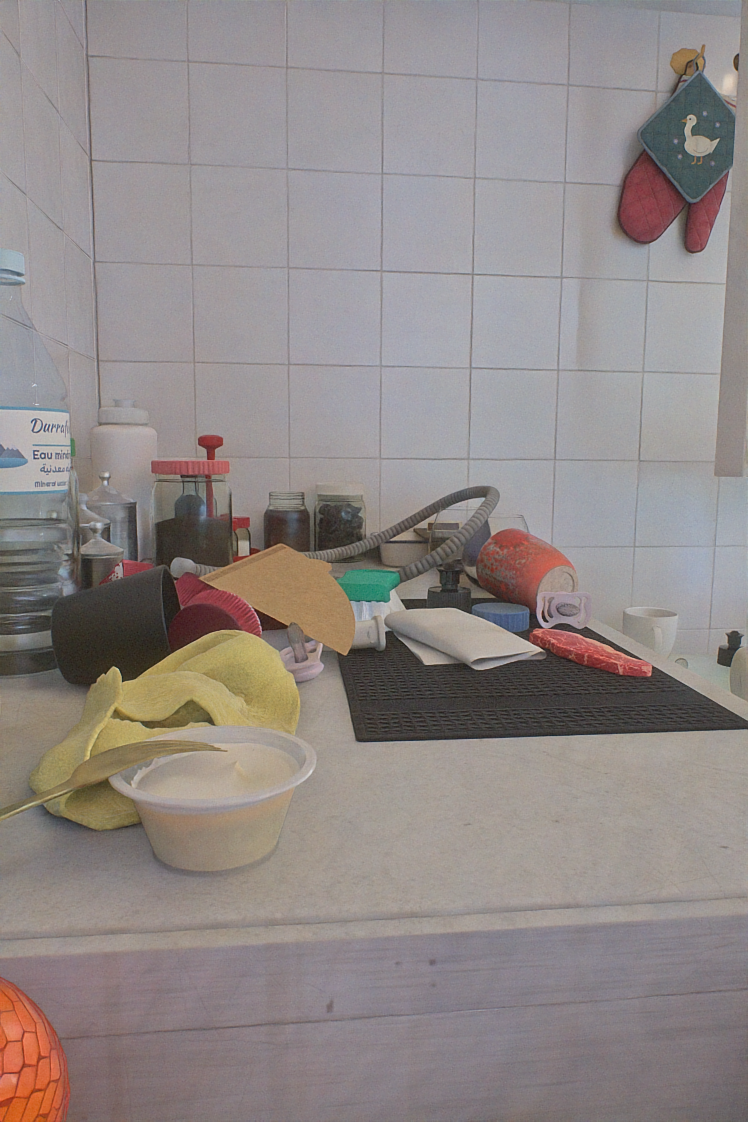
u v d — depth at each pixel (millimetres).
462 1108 301
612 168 1306
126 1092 285
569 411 1354
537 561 816
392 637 739
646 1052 307
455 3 1243
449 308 1308
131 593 563
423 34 1244
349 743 474
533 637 712
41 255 972
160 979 280
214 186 1241
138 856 338
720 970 306
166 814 311
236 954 282
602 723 505
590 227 1315
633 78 1289
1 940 283
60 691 572
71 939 283
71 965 276
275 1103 292
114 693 411
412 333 1307
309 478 1321
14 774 423
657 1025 306
